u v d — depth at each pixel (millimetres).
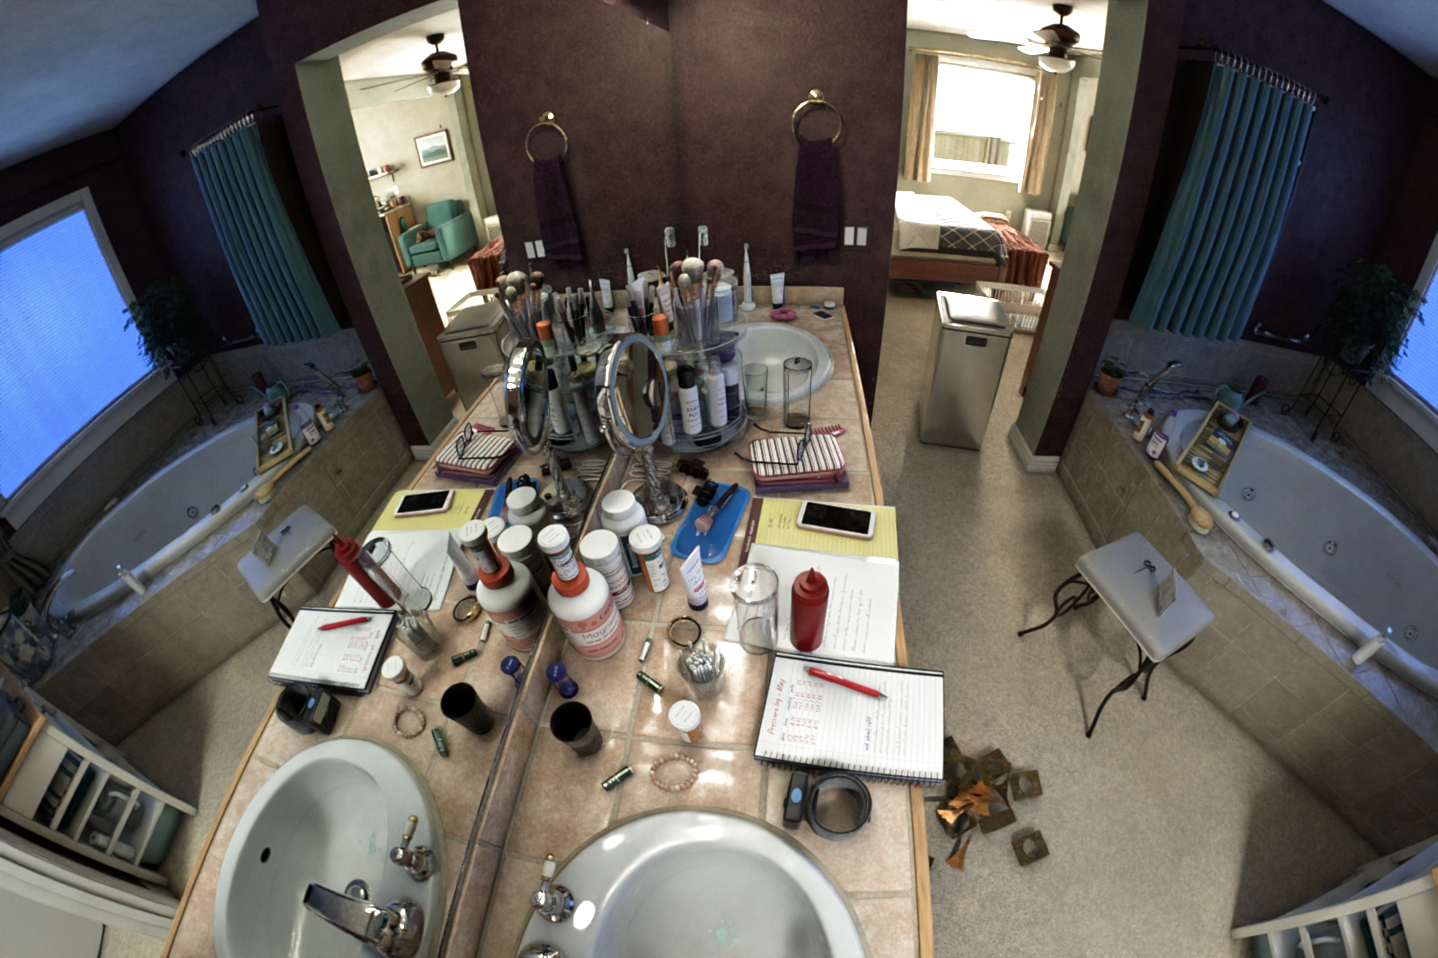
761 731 678
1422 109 814
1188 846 991
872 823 584
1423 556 1058
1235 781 1096
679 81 1368
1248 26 988
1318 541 1532
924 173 5090
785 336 1693
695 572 811
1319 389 1893
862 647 797
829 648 800
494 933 457
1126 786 1184
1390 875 461
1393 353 1309
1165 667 1470
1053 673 1524
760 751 655
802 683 735
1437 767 568
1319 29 869
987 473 2330
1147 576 1221
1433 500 1160
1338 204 1306
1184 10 1039
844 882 526
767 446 1114
